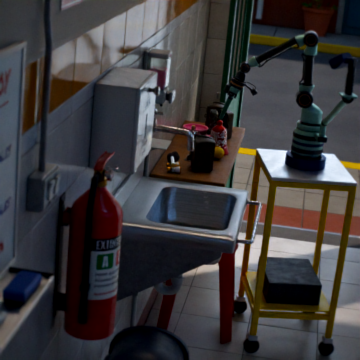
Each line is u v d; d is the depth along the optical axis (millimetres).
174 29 3944
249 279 4306
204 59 5238
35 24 1964
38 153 2106
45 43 2006
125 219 3080
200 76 5152
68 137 2363
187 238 3005
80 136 2495
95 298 2378
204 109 5342
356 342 4257
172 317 4349
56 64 2151
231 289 4123
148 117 2743
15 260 1987
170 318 4336
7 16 1772
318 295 4073
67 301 2416
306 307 4063
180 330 4227
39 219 2192
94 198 2289
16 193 1936
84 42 2390
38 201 2053
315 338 4266
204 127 4506
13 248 1974
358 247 5453
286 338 4242
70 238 2366
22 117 1943
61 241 2423
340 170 4009
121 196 3151
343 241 3931
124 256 3088
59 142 2280
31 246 2151
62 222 2378
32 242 2155
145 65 3288
